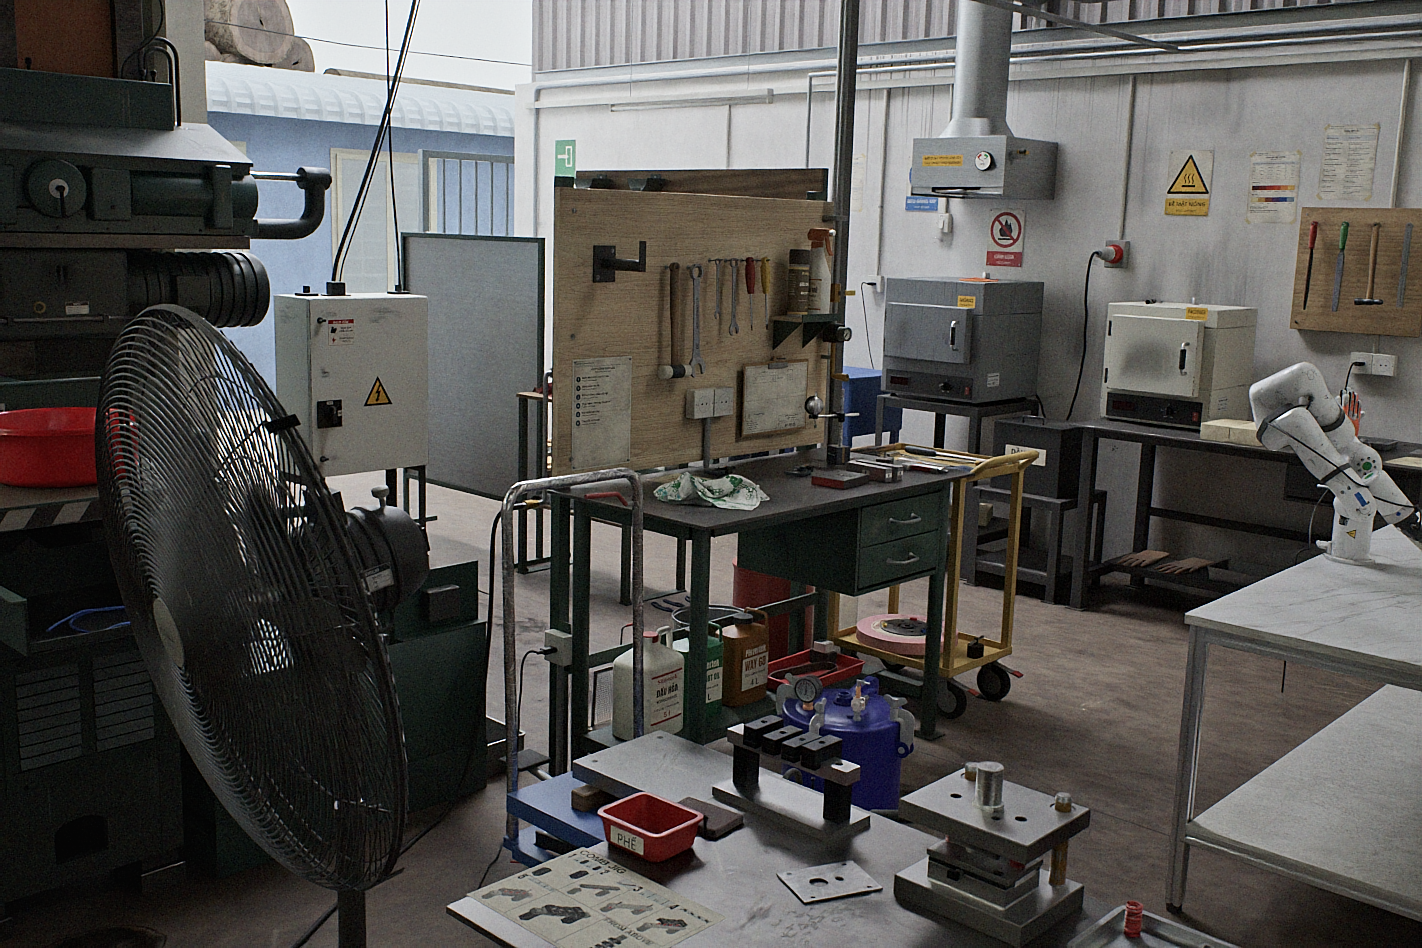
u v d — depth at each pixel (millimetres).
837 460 4237
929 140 6317
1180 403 5597
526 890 1692
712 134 7855
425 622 3639
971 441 6170
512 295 6288
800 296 4218
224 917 3081
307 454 1677
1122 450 6316
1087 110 6255
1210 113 5869
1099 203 6263
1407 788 3426
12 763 2903
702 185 5574
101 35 4729
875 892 1715
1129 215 6170
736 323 4088
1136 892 3326
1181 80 5940
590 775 3022
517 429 6368
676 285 3878
